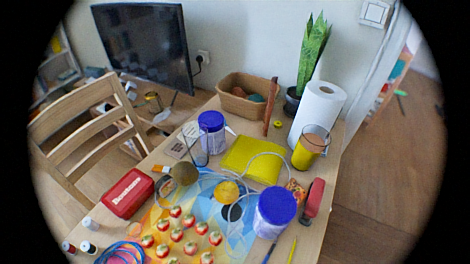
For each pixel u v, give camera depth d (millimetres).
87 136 656
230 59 907
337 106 509
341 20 581
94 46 1459
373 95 669
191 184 537
